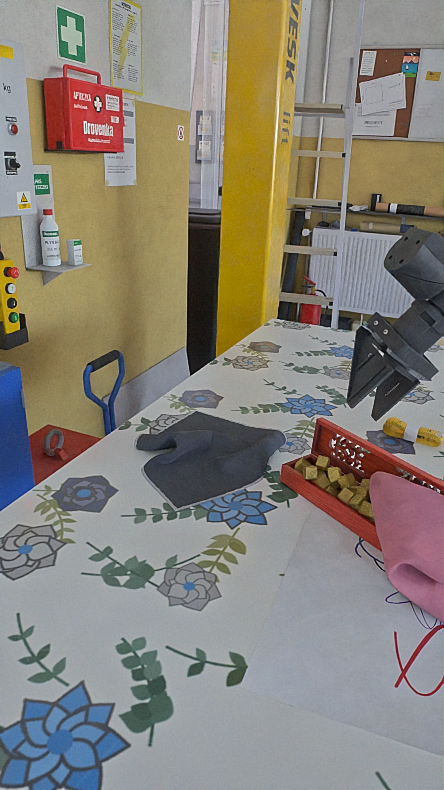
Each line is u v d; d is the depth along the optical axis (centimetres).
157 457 78.0
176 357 264.9
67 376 187.7
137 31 183.9
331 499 68.0
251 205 169.9
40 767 38.6
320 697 45.0
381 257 386.1
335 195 395.4
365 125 368.8
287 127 166.6
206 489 73.5
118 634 50.5
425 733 42.2
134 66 186.7
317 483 70.4
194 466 78.7
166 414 94.8
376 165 376.7
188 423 91.5
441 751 40.8
